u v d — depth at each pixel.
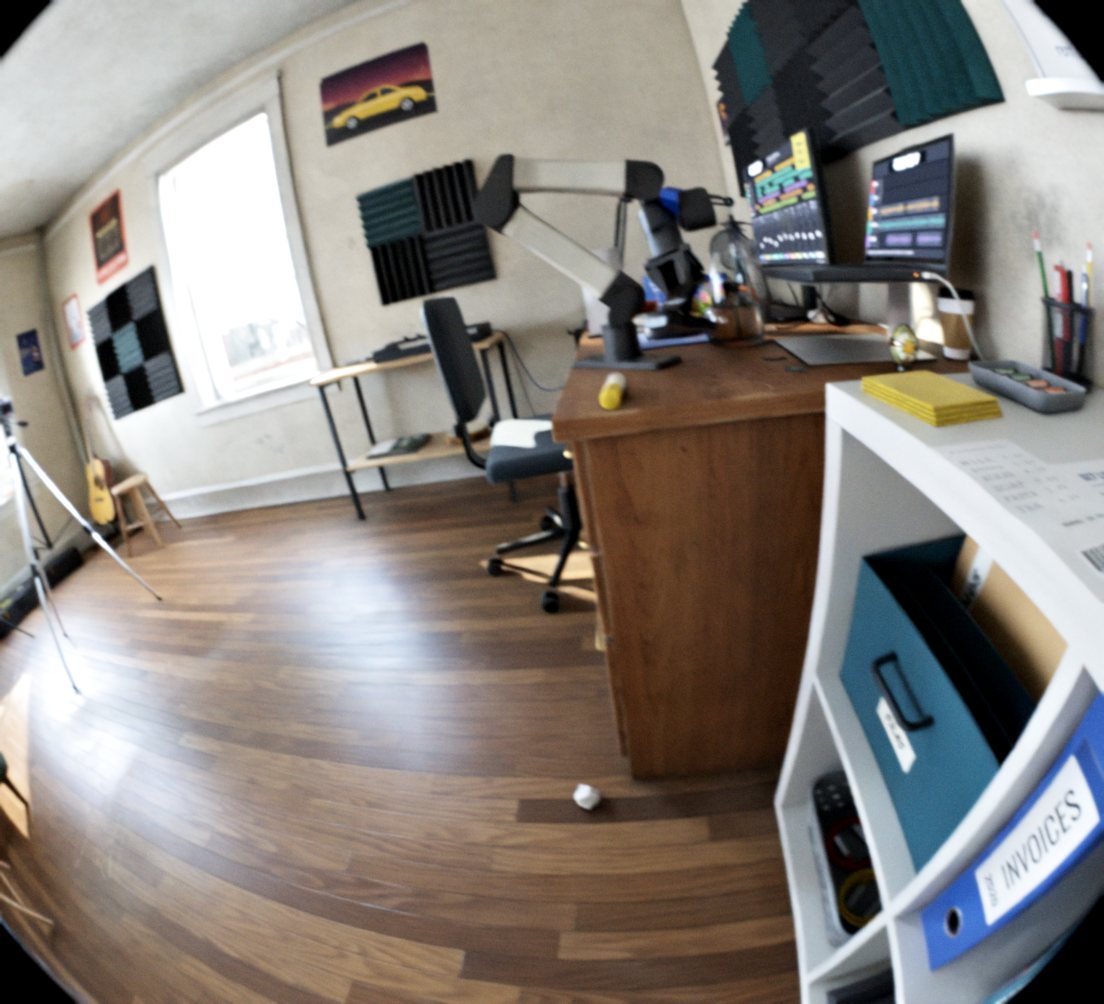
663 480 0.631
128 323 2.501
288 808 0.906
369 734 1.117
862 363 0.619
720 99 1.490
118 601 2.010
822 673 0.576
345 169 2.074
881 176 0.653
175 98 1.812
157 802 0.883
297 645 1.509
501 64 1.794
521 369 2.419
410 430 2.622
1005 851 0.165
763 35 0.942
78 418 2.920
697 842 0.731
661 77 1.744
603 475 0.639
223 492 2.954
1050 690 0.150
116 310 2.463
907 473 0.322
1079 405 0.275
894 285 0.659
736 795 0.802
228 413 2.698
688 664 0.752
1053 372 0.339
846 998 0.322
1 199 1.362
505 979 0.540
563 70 1.784
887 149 0.683
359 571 1.920
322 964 0.552
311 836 0.836
